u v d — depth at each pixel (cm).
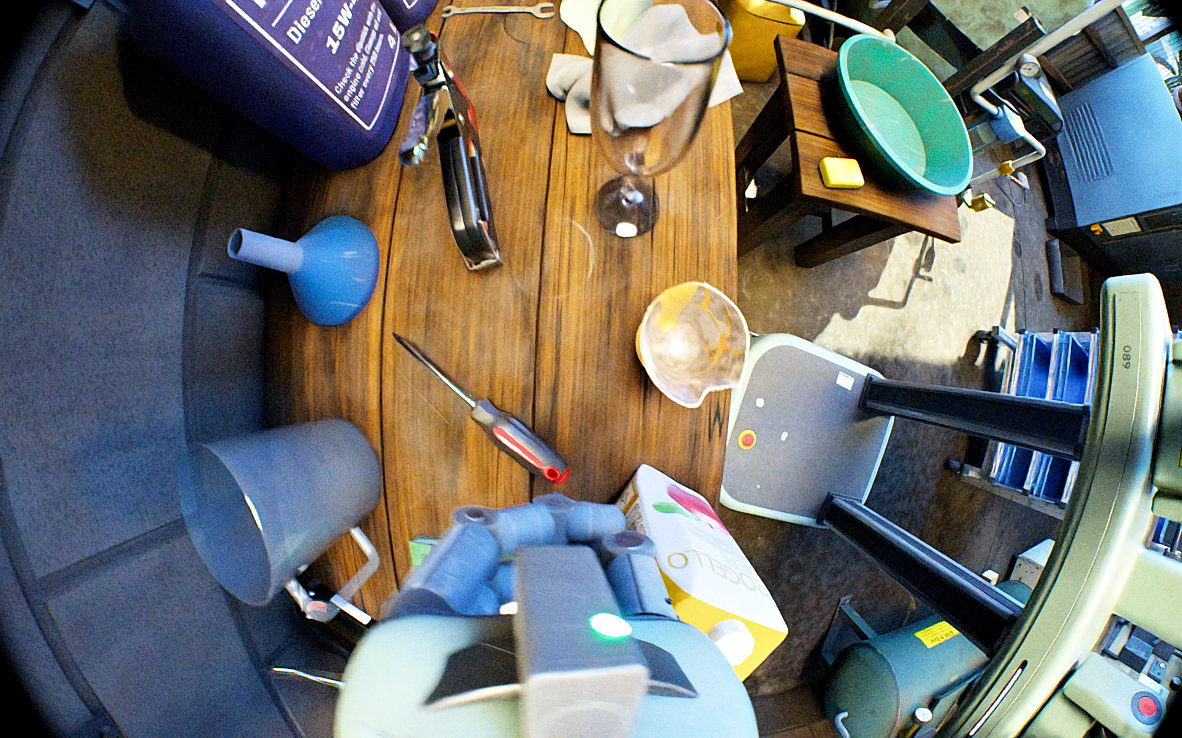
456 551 9.5
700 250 31.9
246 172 26.3
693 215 31.8
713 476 32.7
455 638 5.5
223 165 22.7
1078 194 79.4
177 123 14.8
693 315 27.2
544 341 32.3
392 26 25.3
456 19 30.9
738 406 90.5
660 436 32.6
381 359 32.7
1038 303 114.6
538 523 13.1
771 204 75.7
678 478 32.7
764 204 79.6
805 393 90.3
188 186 18.9
